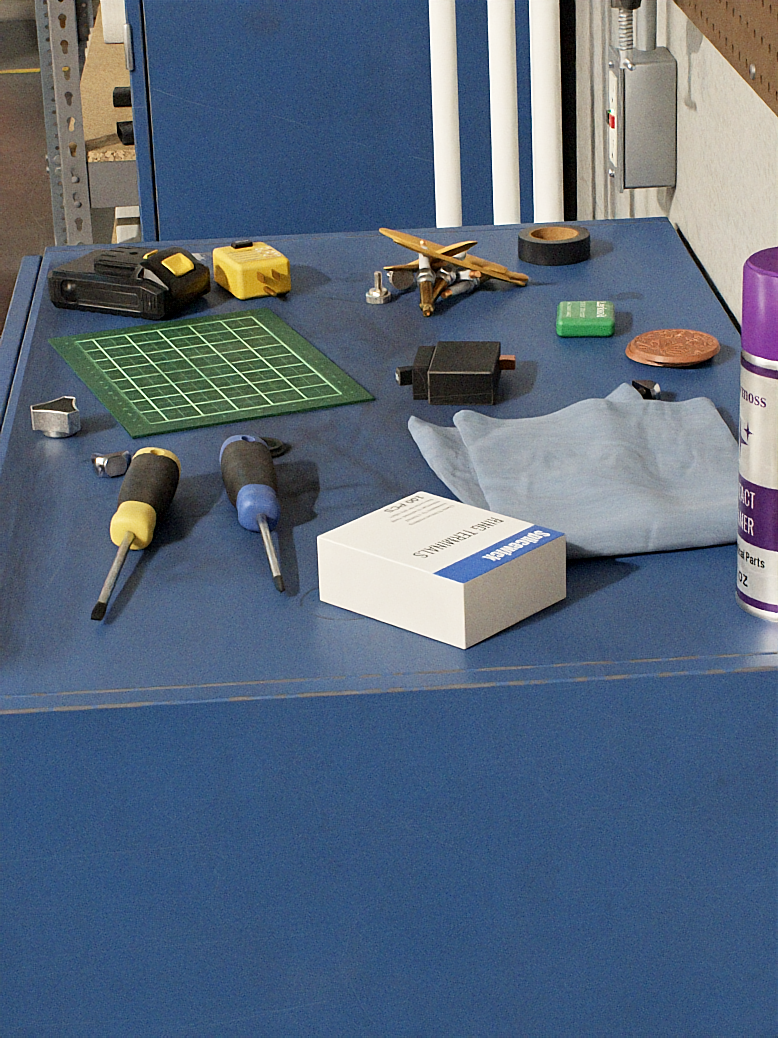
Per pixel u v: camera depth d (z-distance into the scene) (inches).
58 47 146.33
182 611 57.44
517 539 56.56
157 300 77.50
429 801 54.38
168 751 53.57
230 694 53.36
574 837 54.91
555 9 91.72
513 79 96.67
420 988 56.09
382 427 68.34
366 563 56.27
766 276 53.26
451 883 55.15
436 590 55.02
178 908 54.98
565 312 75.37
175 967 55.52
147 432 68.33
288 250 84.77
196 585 58.80
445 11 99.31
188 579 59.14
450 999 56.24
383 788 54.20
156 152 111.12
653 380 71.17
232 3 108.92
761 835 55.17
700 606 56.72
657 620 56.10
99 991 55.63
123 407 70.29
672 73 85.37
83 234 150.50
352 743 53.75
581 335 74.85
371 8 109.35
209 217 112.34
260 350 74.59
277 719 53.44
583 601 57.20
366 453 66.53
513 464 64.16
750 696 53.90
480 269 78.78
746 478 55.30
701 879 55.49
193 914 55.06
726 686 53.78
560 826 54.79
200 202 112.06
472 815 54.56
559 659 54.41
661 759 54.34
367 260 83.34
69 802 53.87
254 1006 56.01
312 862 54.76
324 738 53.67
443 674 53.91
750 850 55.29
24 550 61.13
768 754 54.44
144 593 58.47
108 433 68.64
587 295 78.89
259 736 53.56
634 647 54.84
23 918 54.84
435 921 55.48
